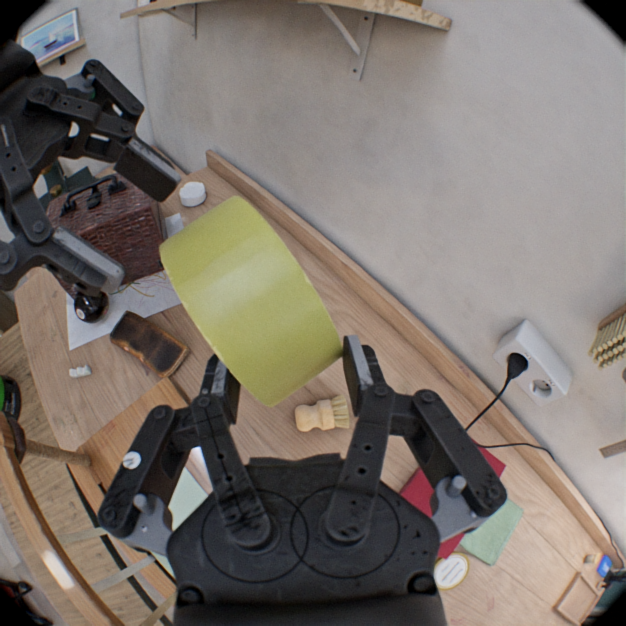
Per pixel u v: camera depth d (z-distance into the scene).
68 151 0.106
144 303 0.576
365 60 0.325
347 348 0.147
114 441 0.404
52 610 0.502
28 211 0.075
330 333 0.138
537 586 0.341
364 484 0.081
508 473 0.487
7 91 0.052
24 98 0.064
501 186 0.315
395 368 0.577
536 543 0.403
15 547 0.646
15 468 0.172
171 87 0.740
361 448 0.092
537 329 0.386
